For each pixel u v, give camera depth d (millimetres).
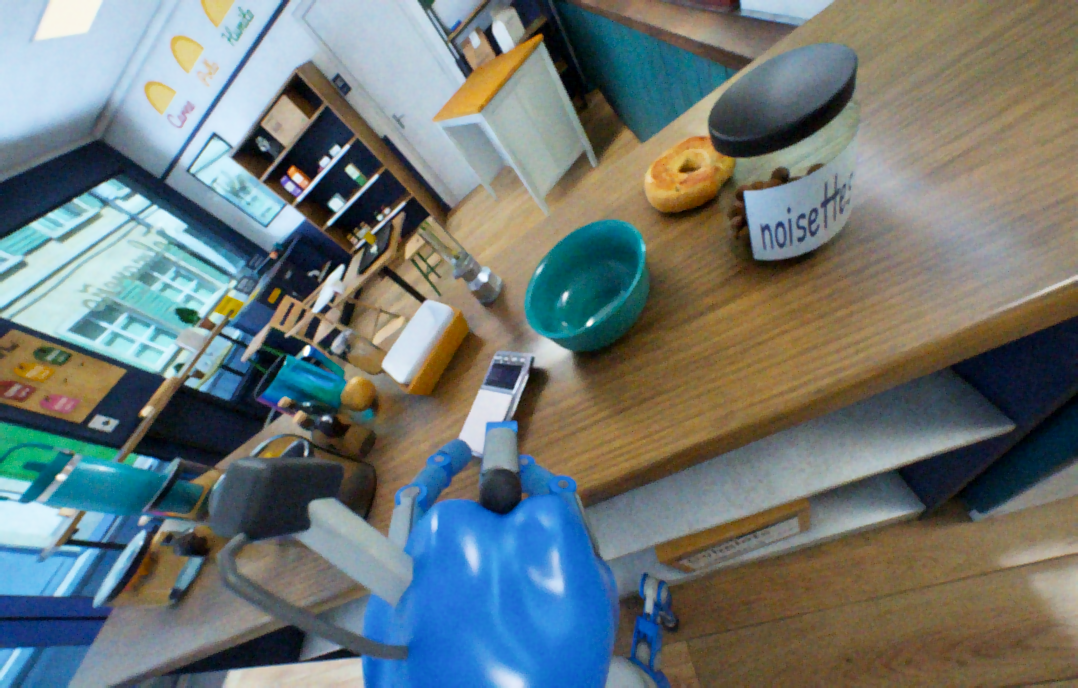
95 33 2414
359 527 102
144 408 2680
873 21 339
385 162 3501
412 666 92
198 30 2889
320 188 3875
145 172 3501
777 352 232
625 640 1045
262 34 2950
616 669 788
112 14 2414
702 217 336
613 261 349
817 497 872
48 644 2009
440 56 3244
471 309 509
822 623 839
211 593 521
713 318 273
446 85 3419
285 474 90
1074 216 182
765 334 243
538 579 109
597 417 287
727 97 228
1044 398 380
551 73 2212
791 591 897
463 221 3814
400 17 3030
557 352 356
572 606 106
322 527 97
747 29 749
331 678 1614
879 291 216
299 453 374
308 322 2741
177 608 562
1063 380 352
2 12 1808
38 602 2026
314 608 392
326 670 1656
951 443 453
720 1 869
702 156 339
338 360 3833
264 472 86
